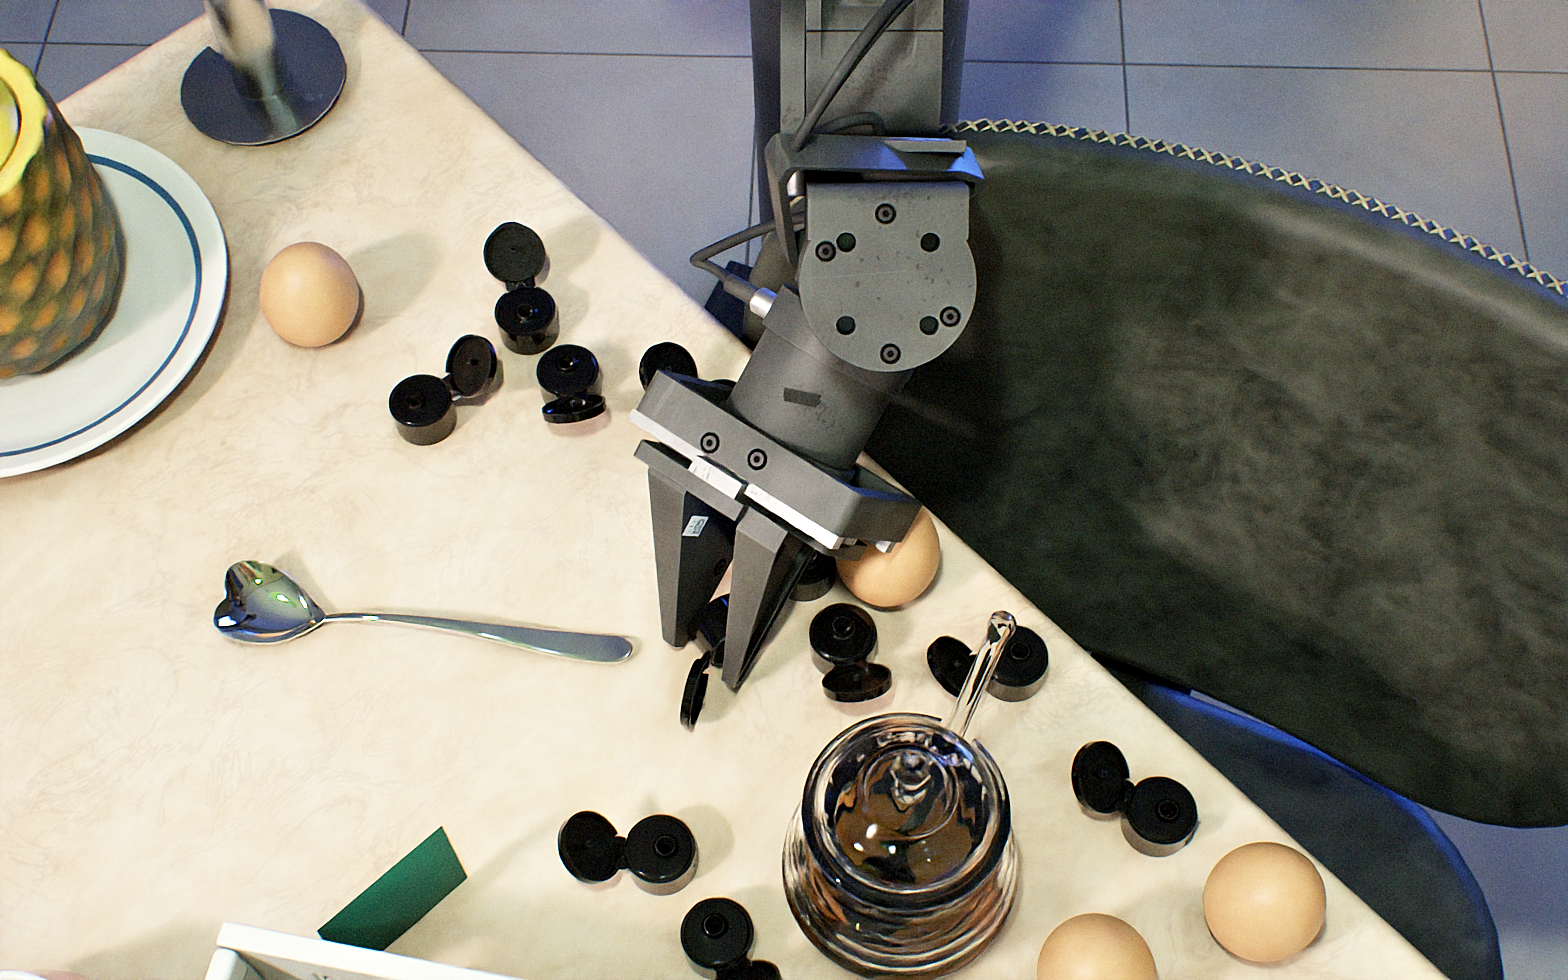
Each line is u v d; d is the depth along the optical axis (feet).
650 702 2.691
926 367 3.028
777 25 4.043
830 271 2.179
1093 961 2.315
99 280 2.858
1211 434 2.967
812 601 2.765
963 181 2.347
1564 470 2.674
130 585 2.794
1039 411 3.045
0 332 2.757
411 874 2.407
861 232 2.172
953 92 4.298
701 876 2.565
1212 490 3.044
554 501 2.853
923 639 2.732
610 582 2.785
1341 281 2.669
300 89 3.222
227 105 3.223
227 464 2.893
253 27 3.087
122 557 2.817
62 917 2.550
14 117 2.673
